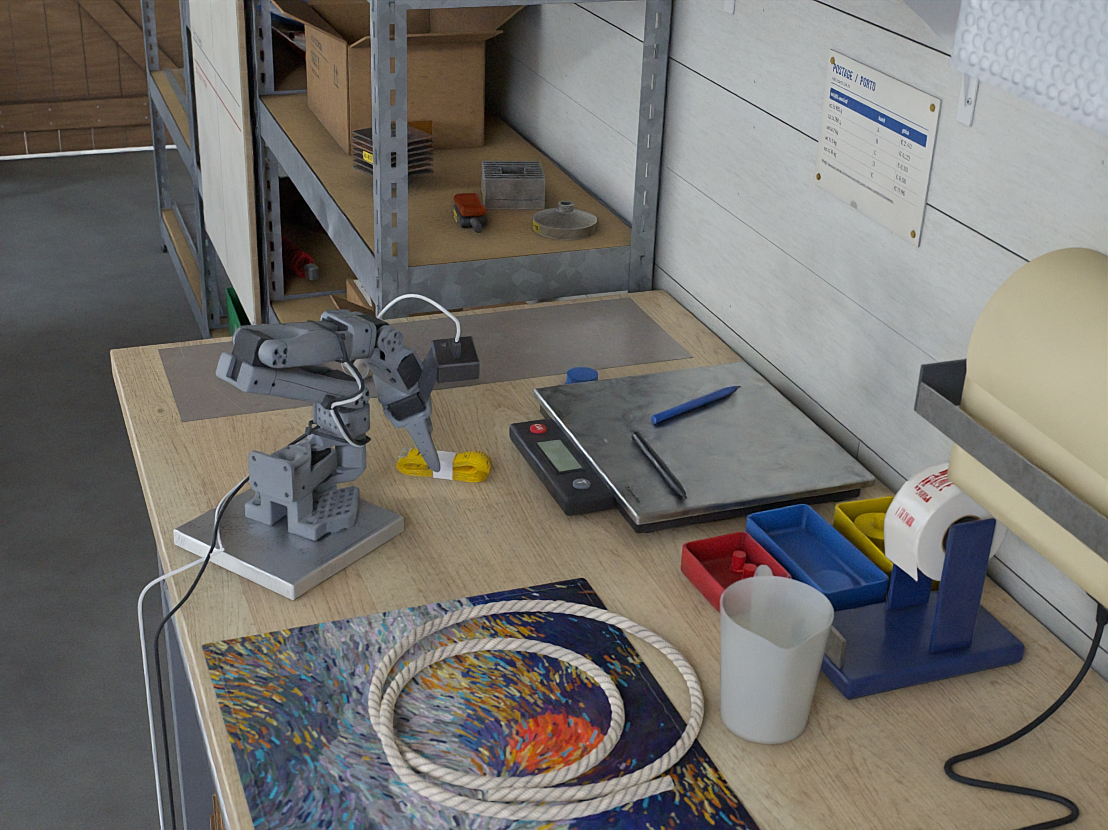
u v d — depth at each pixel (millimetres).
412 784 1141
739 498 1500
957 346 1457
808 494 1527
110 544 3119
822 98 1632
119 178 5236
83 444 3501
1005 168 1353
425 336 1908
